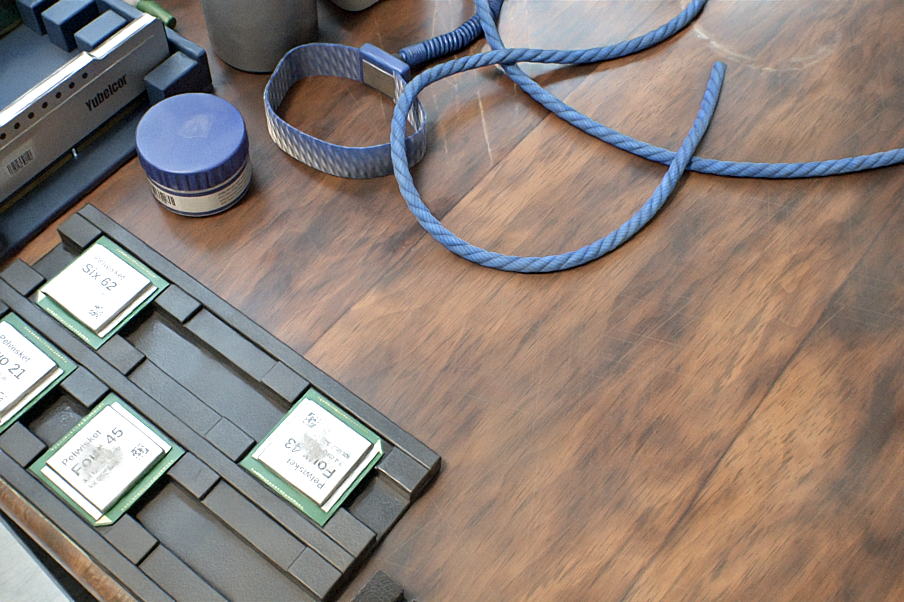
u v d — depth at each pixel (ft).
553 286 1.350
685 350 1.302
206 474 1.149
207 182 1.333
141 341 1.274
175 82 1.440
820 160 1.490
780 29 1.644
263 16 1.452
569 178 1.455
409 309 1.323
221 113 1.369
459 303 1.331
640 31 1.631
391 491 1.174
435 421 1.235
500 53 1.521
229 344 1.253
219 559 1.123
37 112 1.316
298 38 1.519
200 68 1.472
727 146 1.499
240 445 1.170
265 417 1.221
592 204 1.430
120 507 1.128
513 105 1.531
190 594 1.081
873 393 1.276
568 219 1.414
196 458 1.160
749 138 1.510
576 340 1.305
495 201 1.427
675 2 1.672
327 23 1.617
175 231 1.380
